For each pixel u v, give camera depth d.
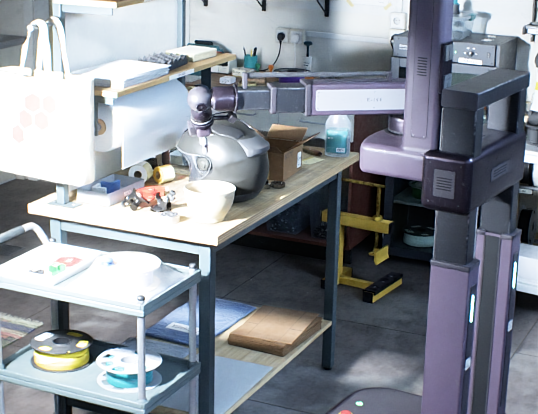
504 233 3.765
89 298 3.555
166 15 4.485
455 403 3.578
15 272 3.702
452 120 3.390
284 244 6.383
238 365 4.477
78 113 3.746
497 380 3.884
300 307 5.656
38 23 3.743
